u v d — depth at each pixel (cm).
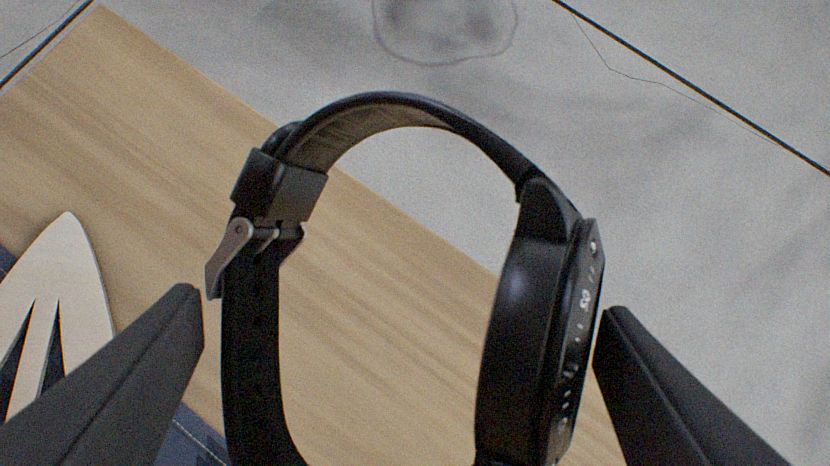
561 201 9.4
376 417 33.2
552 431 9.0
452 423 33.5
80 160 35.9
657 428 8.9
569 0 145.8
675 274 128.8
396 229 36.2
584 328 9.1
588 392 34.5
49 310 32.8
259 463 11.9
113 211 35.2
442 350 34.5
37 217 34.8
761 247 132.1
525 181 10.0
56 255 33.6
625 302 126.3
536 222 9.4
